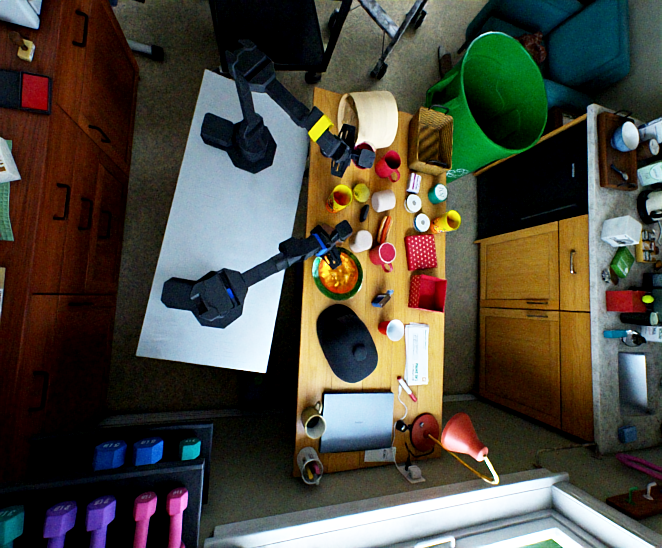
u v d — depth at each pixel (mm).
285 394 1821
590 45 1927
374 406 1226
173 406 1666
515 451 1437
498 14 2085
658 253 1674
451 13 2493
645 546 898
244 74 782
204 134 1124
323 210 1232
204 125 1117
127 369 1607
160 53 1703
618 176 1609
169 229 1106
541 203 1880
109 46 1312
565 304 1671
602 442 1458
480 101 1971
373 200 1274
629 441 1477
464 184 2429
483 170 2362
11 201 887
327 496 1035
